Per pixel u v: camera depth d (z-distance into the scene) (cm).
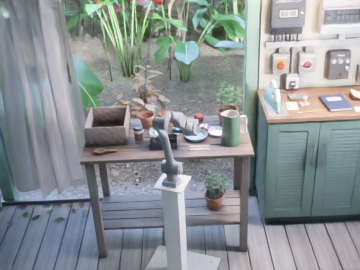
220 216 348.1
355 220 372.0
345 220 372.5
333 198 357.8
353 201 358.0
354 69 354.4
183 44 567.5
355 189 352.8
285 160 341.3
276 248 350.2
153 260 343.6
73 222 384.3
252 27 339.6
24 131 382.4
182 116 284.8
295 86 354.3
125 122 320.7
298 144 334.7
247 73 356.0
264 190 354.7
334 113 325.2
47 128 368.4
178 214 299.5
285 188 353.0
